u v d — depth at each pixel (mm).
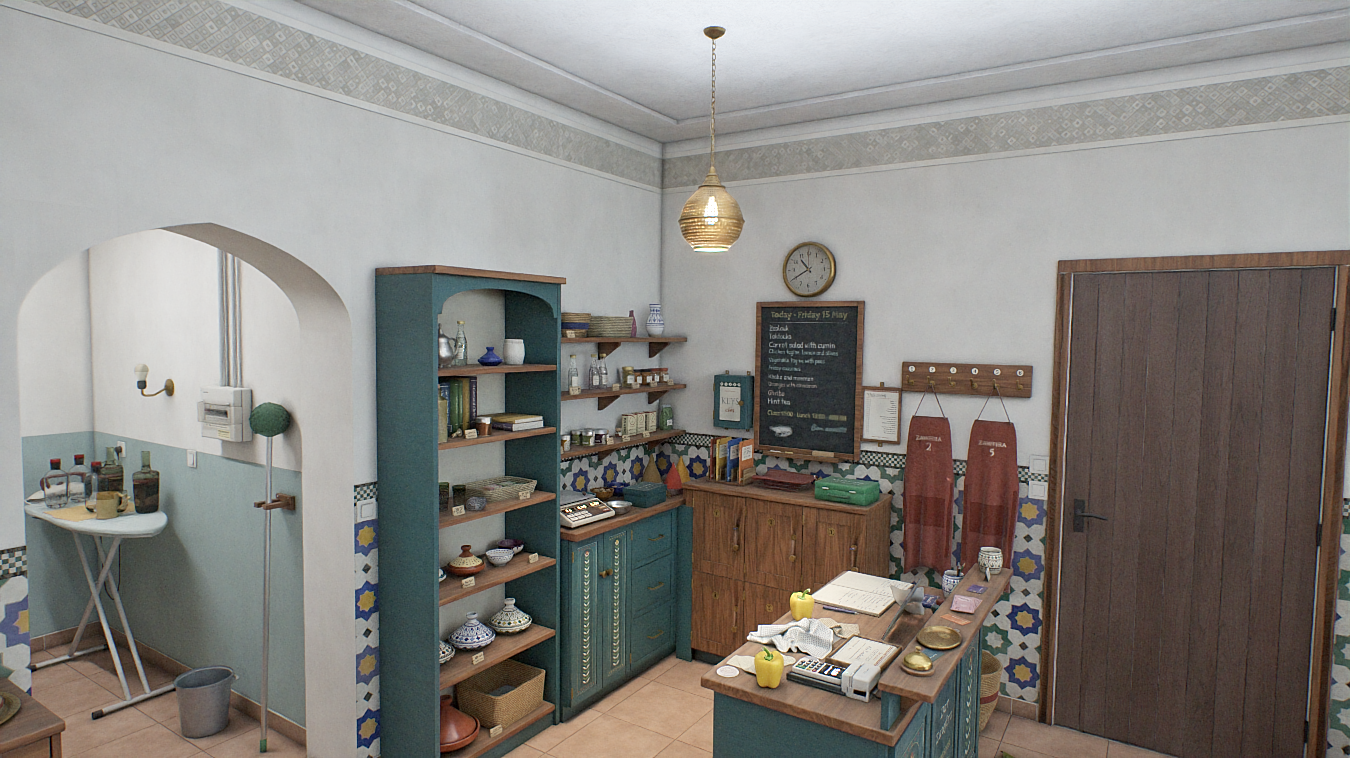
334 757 3051
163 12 2285
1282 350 2997
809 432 4098
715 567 4012
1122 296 3287
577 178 3919
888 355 3858
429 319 2773
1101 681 3395
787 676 2288
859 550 3571
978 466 3591
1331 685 2955
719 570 3999
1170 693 3253
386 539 2968
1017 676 3583
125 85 2213
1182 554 3208
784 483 3930
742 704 2247
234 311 3377
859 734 2034
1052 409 3442
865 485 3659
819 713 2097
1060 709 3492
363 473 2935
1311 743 2987
